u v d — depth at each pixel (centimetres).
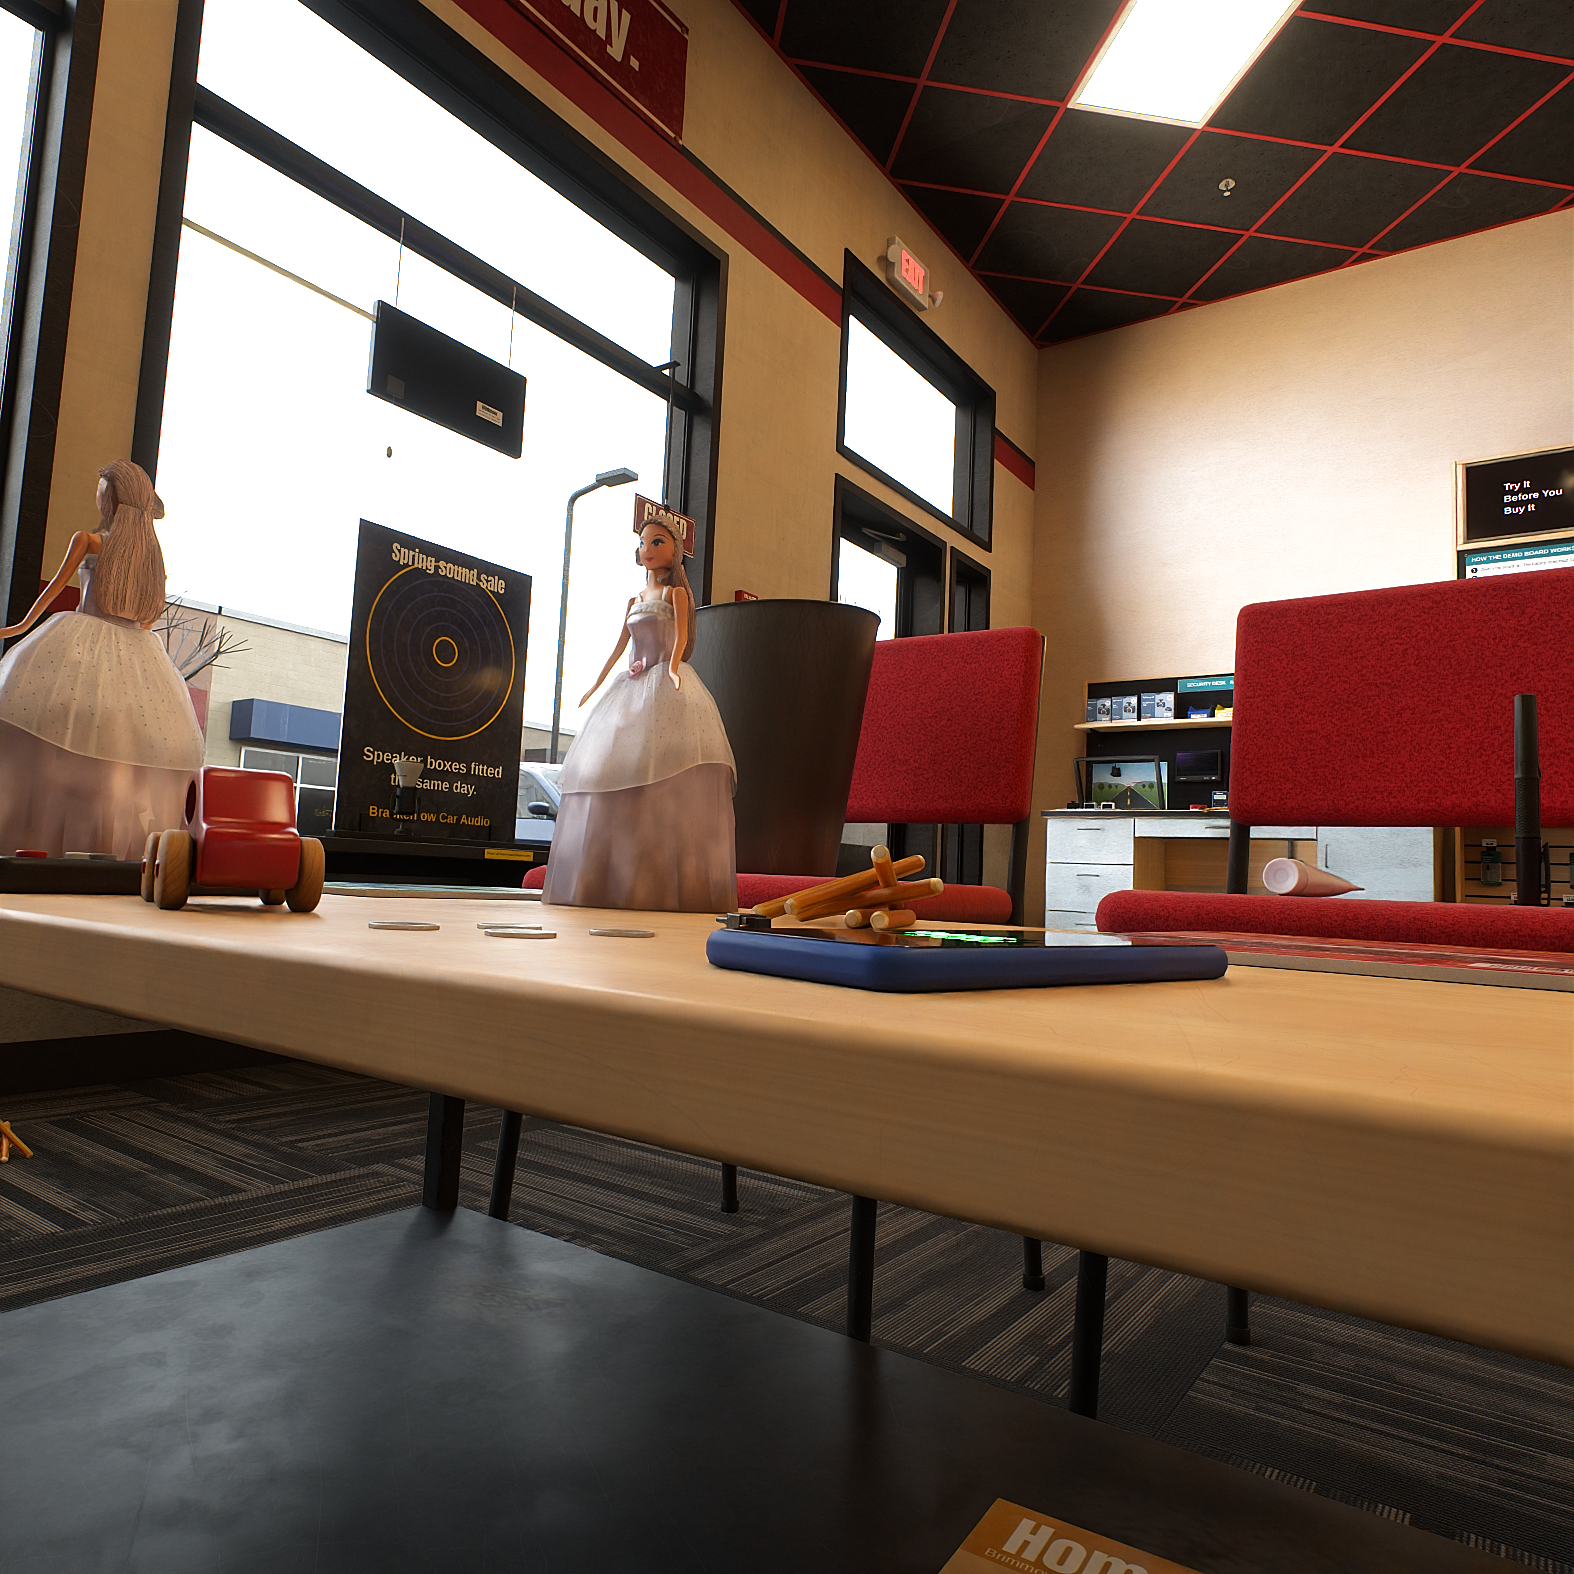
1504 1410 102.2
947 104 441.8
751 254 402.7
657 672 75.6
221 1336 72.3
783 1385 69.0
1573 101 424.5
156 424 226.3
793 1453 60.9
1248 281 557.4
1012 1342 112.5
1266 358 559.0
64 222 212.6
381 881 269.9
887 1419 65.2
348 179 272.0
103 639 69.8
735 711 116.1
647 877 70.2
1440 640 106.2
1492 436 496.3
